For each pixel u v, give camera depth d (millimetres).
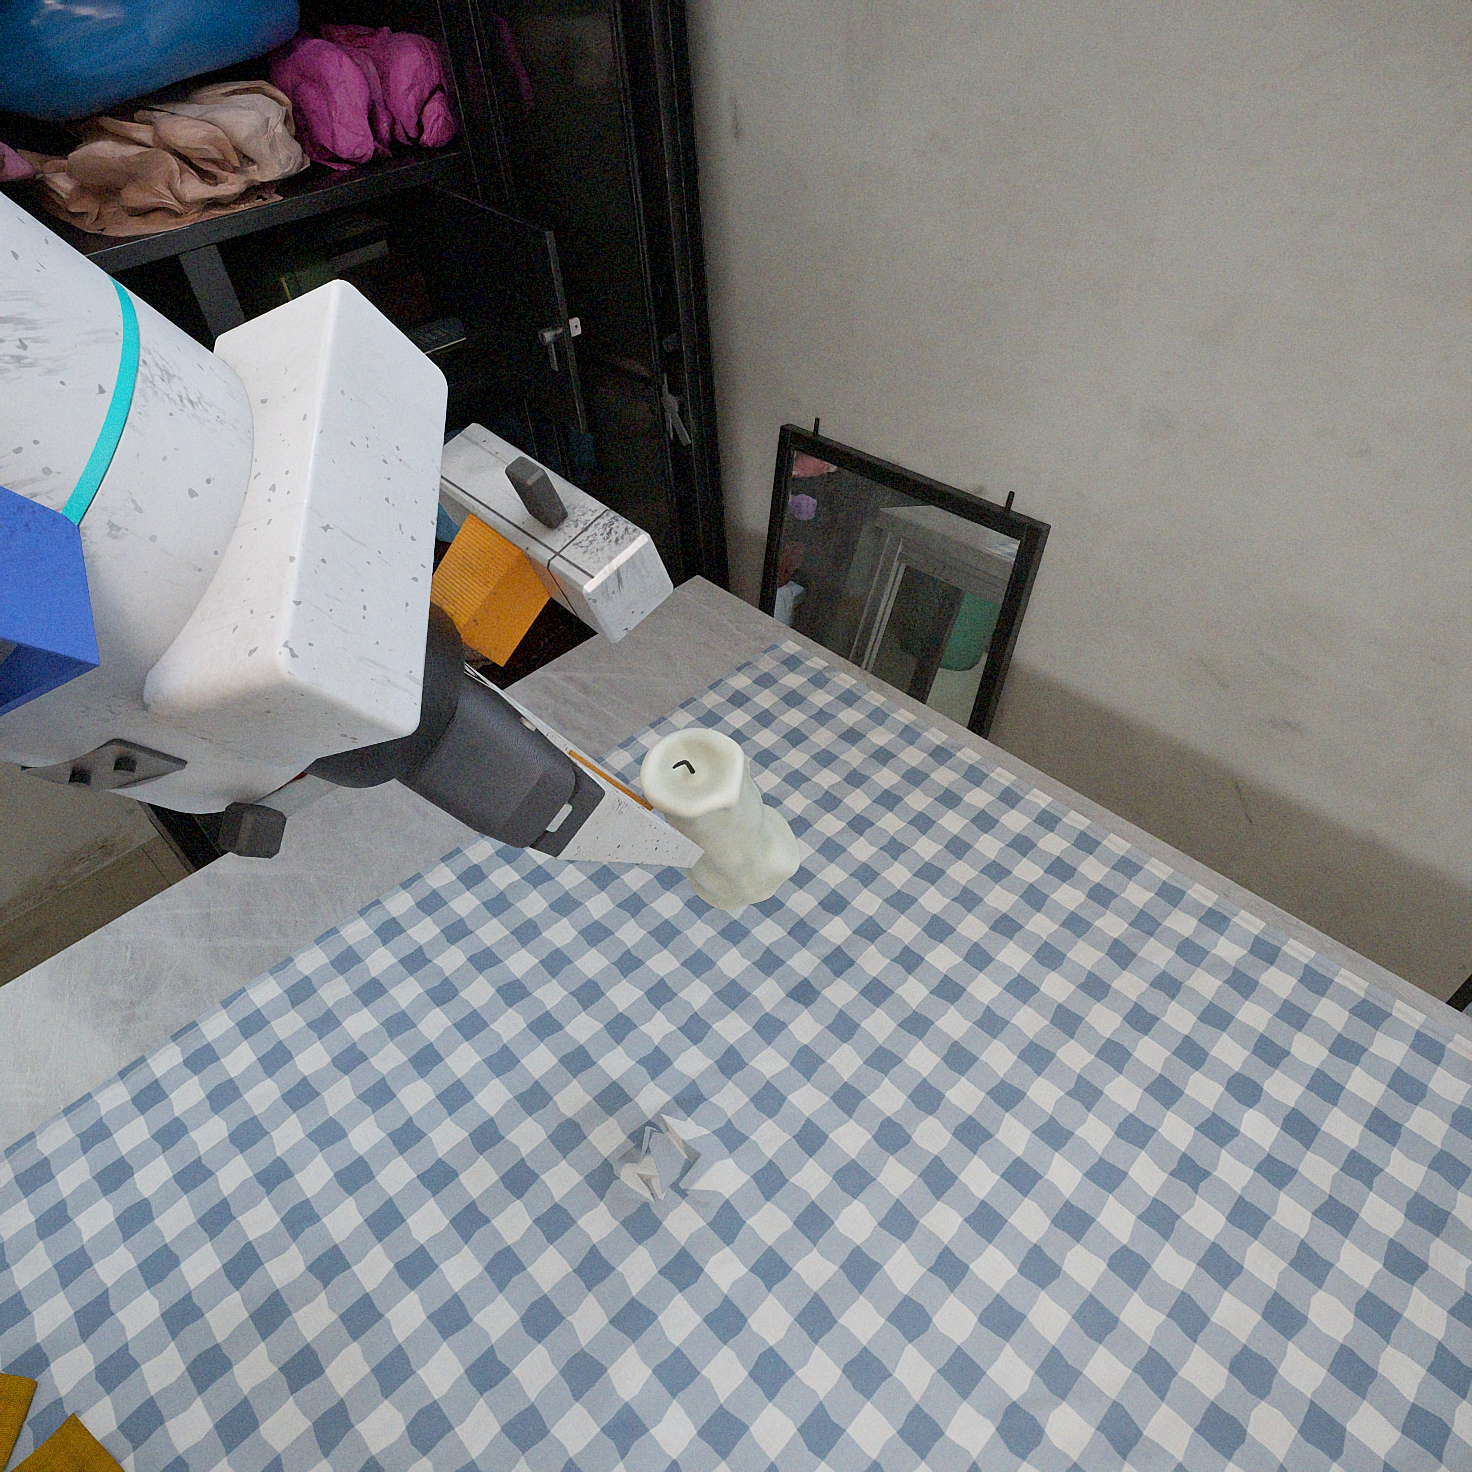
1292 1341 565
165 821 1249
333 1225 638
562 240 1343
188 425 179
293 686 171
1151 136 763
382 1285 611
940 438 1067
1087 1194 629
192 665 177
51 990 780
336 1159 670
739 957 770
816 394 1162
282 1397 570
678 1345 579
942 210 921
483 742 272
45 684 158
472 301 1210
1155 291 823
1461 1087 667
